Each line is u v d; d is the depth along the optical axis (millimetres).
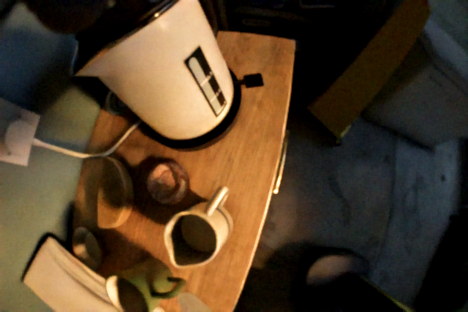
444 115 502
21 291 118
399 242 856
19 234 157
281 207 1088
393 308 293
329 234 998
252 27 973
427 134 767
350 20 680
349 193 1027
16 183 161
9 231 134
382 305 355
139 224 279
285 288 966
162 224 274
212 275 246
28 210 186
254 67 305
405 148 989
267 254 1040
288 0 761
